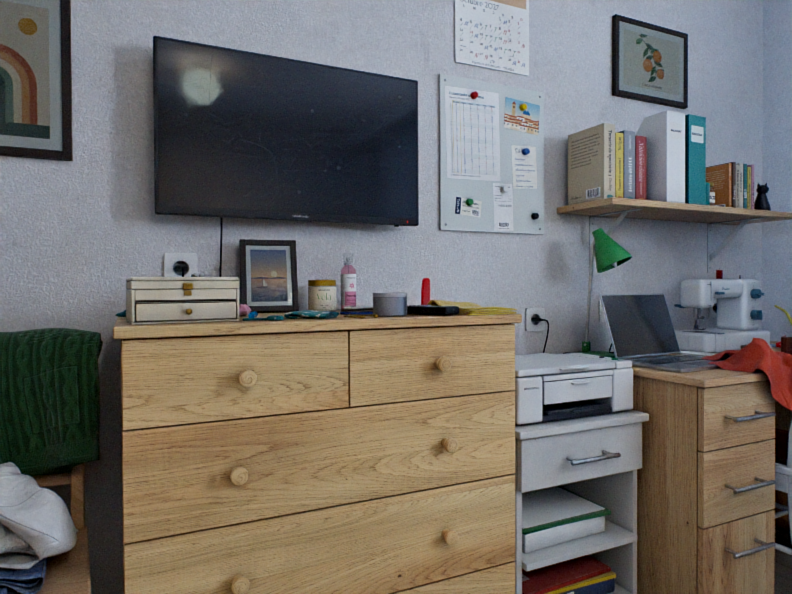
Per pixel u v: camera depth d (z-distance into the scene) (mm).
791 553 1646
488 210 1881
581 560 1698
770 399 1611
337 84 1565
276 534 1133
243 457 1104
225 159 1438
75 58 1372
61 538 1001
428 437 1281
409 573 1264
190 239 1489
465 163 1840
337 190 1568
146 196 1443
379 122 1621
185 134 1396
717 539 1518
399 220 1652
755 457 1585
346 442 1196
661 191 1916
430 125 1796
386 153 1632
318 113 1543
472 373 1330
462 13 1836
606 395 1586
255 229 1562
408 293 1768
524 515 1597
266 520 1124
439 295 1816
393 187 1642
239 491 1101
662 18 2242
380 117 1622
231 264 1535
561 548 1533
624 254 1837
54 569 1075
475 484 1337
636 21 2152
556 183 2019
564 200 2035
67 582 1027
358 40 1688
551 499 1715
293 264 1528
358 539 1210
